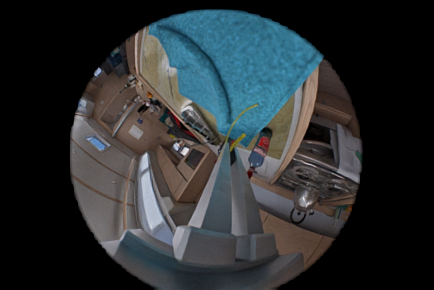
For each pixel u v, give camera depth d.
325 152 0.144
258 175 0.621
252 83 0.109
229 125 0.267
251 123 0.212
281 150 0.221
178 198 0.634
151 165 1.141
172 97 0.298
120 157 0.872
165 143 2.286
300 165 0.250
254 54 0.054
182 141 1.470
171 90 0.249
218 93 0.158
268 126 0.185
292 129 0.137
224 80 0.133
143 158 1.420
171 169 0.960
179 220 0.477
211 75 0.119
